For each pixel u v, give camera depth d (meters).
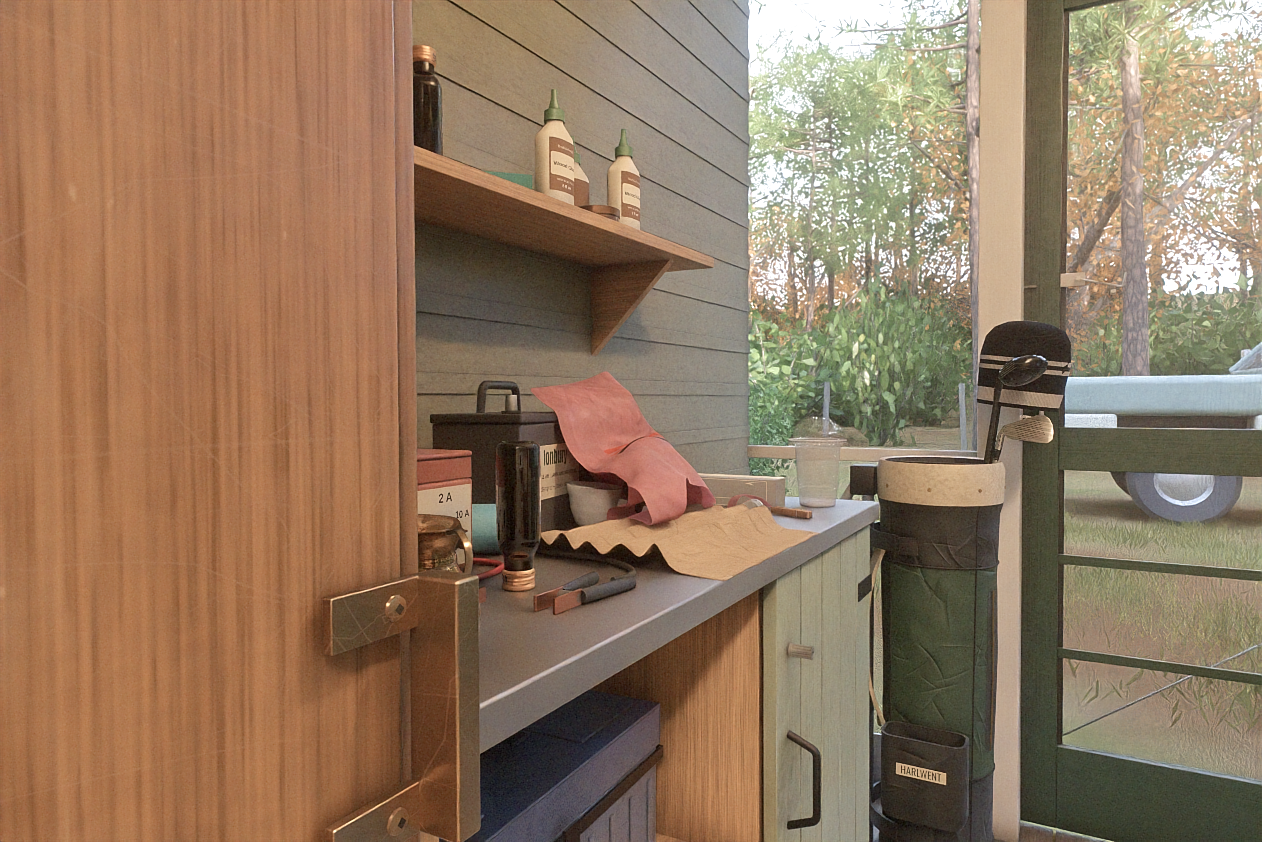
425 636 0.186
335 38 0.171
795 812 1.033
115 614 0.134
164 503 0.140
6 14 0.120
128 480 0.135
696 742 1.016
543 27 1.394
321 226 0.169
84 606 0.129
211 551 0.148
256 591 0.156
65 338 0.127
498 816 0.720
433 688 0.185
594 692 1.022
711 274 2.028
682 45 1.868
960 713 1.586
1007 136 1.844
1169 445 1.784
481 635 0.619
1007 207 1.847
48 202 0.124
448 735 0.183
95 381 0.131
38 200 0.123
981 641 1.588
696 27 1.937
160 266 0.139
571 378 1.473
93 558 0.131
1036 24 1.893
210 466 0.148
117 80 0.133
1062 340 1.600
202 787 0.147
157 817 0.140
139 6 0.136
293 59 0.162
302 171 0.164
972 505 1.563
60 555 0.126
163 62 0.140
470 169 0.934
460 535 0.513
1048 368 1.600
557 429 1.092
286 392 0.162
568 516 1.126
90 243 0.130
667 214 1.812
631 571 0.813
